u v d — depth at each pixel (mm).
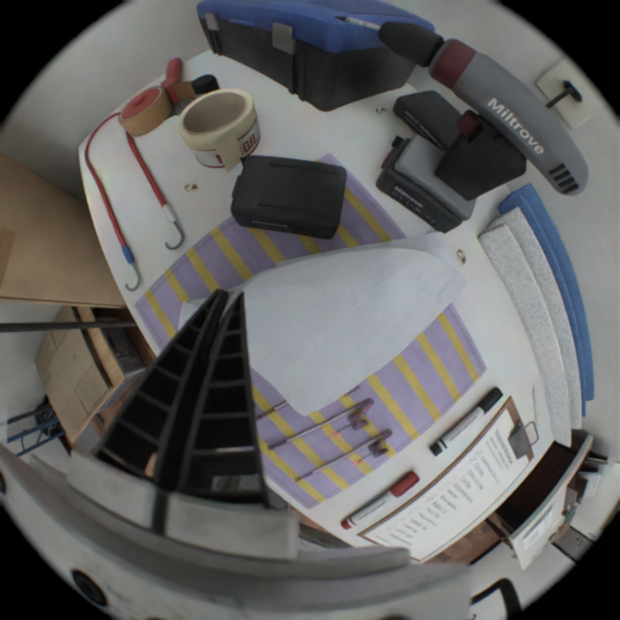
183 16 134
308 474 272
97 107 232
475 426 285
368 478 276
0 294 146
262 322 235
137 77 244
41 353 593
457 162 176
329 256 109
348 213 278
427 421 280
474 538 1061
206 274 269
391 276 178
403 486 261
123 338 926
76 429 612
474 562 1012
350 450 274
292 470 271
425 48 77
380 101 284
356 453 275
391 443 277
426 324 224
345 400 275
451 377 282
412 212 282
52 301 321
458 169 184
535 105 61
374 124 282
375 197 280
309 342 238
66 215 278
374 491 277
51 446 737
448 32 125
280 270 133
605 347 215
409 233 282
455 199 218
